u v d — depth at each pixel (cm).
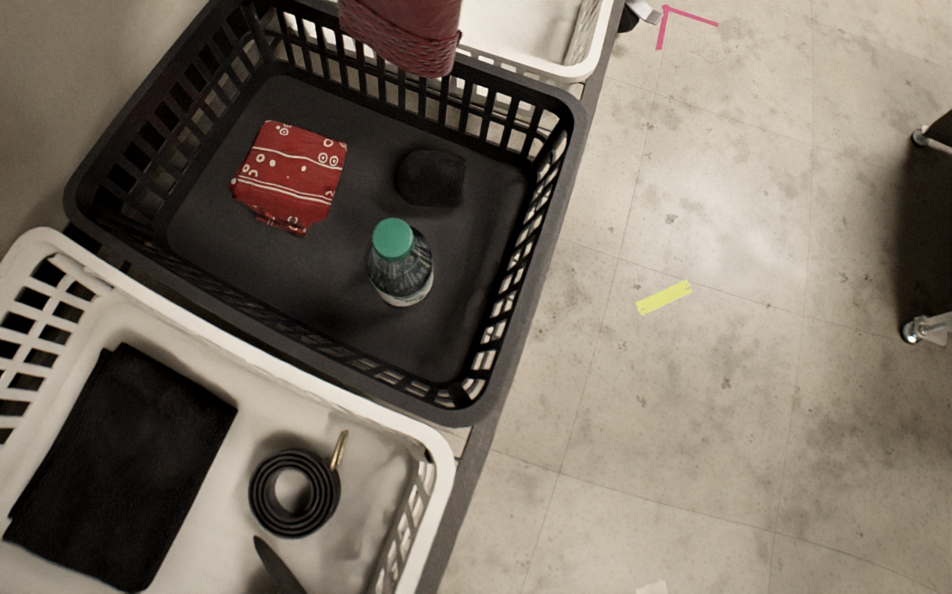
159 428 44.7
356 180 67.5
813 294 75.9
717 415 65.2
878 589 51.8
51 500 39.1
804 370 68.8
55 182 61.8
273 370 40.0
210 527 42.4
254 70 72.9
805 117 95.9
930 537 54.9
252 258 60.3
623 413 65.4
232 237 61.6
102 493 40.1
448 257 62.6
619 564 53.5
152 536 38.8
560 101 58.3
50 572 38.7
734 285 76.8
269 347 67.4
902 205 85.4
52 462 40.9
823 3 114.0
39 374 45.4
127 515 39.1
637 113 94.5
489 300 59.8
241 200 63.7
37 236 43.8
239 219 63.0
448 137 71.5
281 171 66.4
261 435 48.7
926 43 109.1
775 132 93.6
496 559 53.5
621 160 88.9
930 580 52.5
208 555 40.8
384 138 71.4
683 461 61.4
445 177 62.8
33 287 44.5
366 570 41.7
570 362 69.4
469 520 56.3
